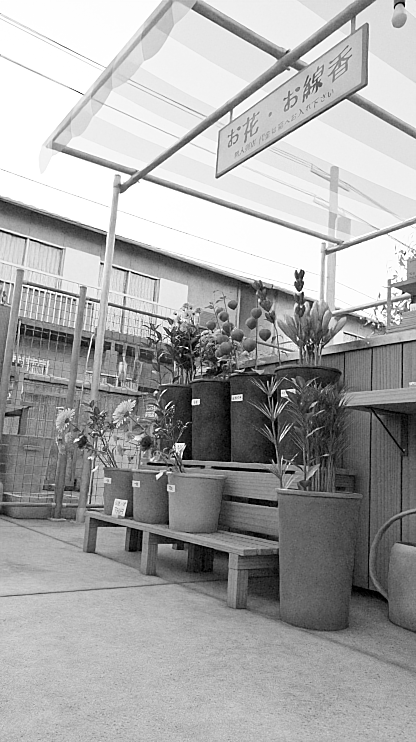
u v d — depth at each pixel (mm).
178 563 2156
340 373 1875
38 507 3421
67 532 2858
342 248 4830
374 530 1765
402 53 2525
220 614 1429
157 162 3380
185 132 3173
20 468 3839
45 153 3273
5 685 891
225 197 4060
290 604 1384
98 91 2699
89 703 846
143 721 799
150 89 2825
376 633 1353
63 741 726
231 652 1133
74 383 3544
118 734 756
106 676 959
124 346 3896
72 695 871
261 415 2008
